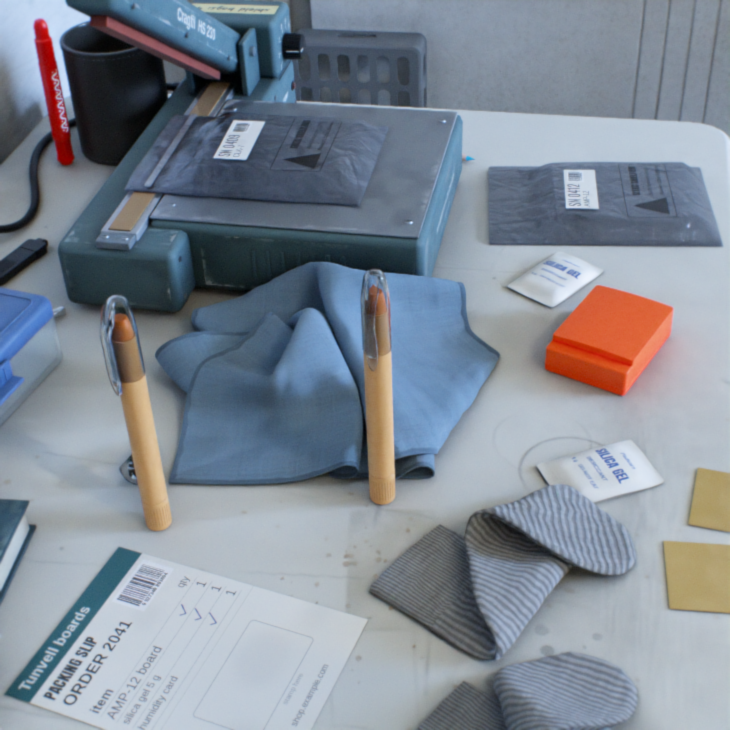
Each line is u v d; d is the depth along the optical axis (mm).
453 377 757
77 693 587
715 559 641
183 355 763
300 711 574
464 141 1034
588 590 628
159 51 843
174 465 714
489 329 815
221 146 875
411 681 586
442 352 786
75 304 856
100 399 769
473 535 643
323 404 735
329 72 2188
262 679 589
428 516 675
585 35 2054
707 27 2006
